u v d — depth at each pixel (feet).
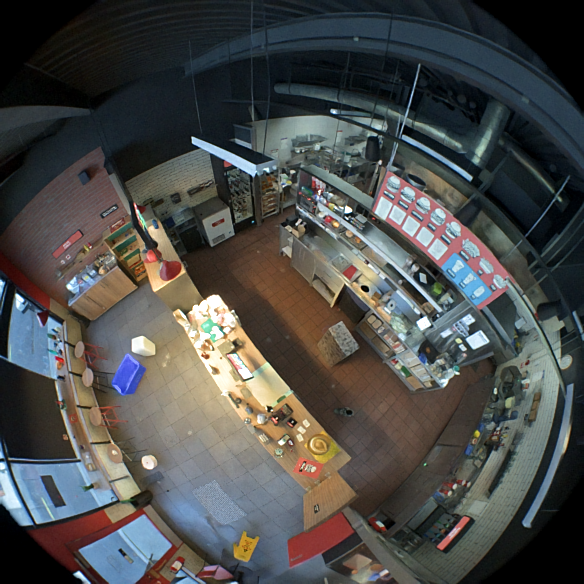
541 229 4.684
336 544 3.548
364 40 1.237
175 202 11.332
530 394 4.370
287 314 12.009
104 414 7.274
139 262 11.843
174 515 5.313
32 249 5.217
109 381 9.018
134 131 6.248
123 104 4.580
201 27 1.237
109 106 4.112
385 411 9.131
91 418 5.990
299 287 12.980
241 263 13.824
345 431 8.675
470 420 6.400
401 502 5.170
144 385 9.284
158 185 9.836
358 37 1.229
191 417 8.729
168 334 11.005
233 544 4.608
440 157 6.072
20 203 3.172
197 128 8.560
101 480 3.765
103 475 3.966
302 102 10.641
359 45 1.305
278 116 10.854
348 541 3.483
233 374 7.341
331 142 15.722
